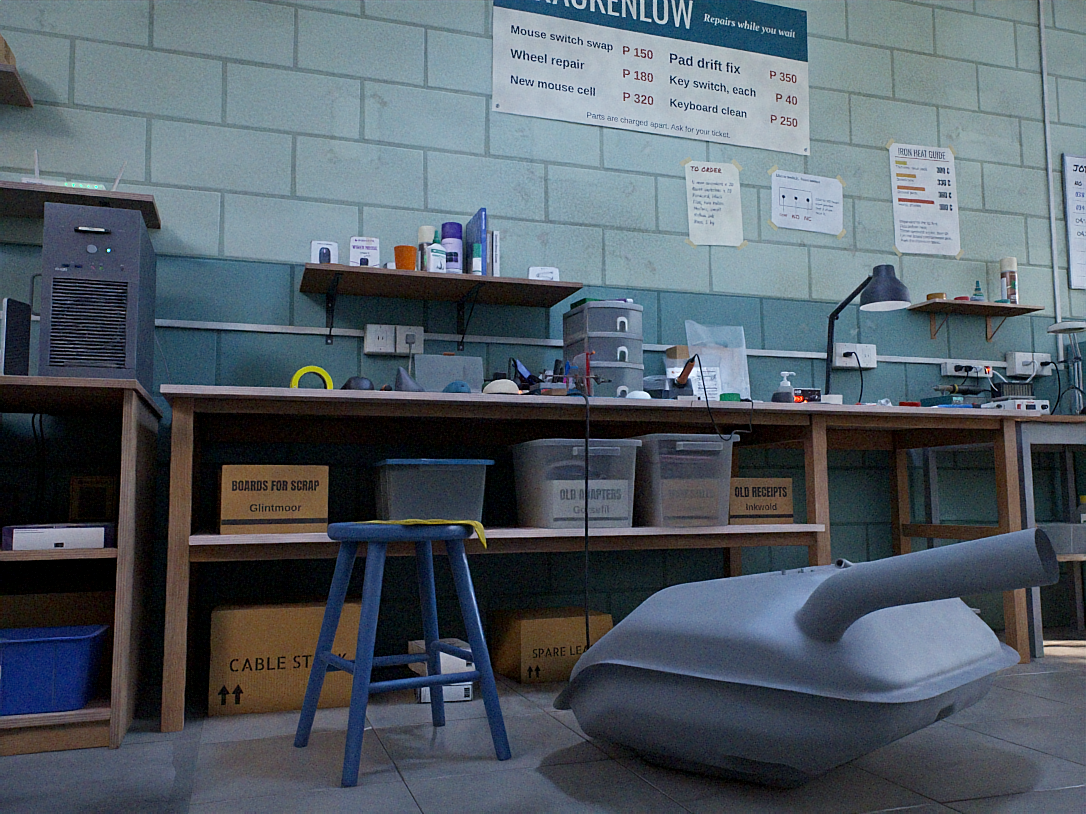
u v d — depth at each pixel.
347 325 2.738
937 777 1.621
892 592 1.250
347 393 2.094
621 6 3.133
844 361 3.231
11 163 2.495
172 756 1.791
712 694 1.424
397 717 2.085
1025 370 3.483
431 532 1.720
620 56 3.112
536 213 2.966
